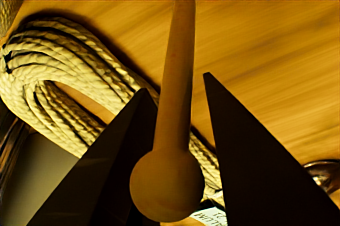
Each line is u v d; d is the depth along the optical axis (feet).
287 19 0.440
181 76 0.198
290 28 0.452
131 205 0.178
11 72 0.474
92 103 0.631
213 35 0.481
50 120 0.570
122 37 0.498
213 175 0.689
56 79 0.468
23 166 0.659
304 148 0.691
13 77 0.460
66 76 0.461
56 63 0.445
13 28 0.491
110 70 0.480
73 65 0.439
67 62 0.434
